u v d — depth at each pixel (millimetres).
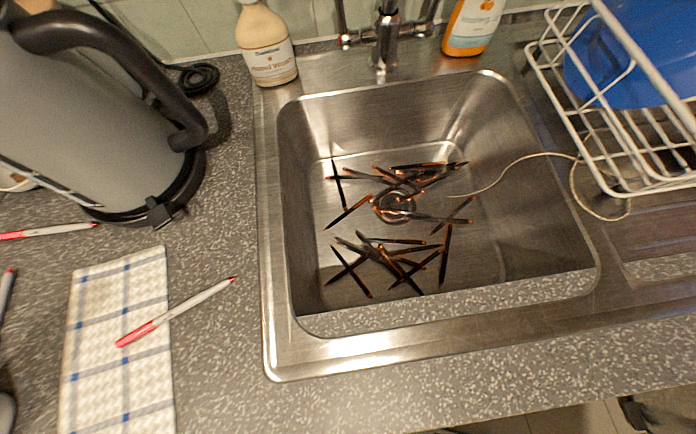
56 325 302
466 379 267
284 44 358
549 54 425
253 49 349
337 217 516
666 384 258
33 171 230
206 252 325
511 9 454
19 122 196
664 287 288
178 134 307
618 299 285
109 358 284
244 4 310
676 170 344
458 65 415
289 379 270
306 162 535
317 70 424
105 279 315
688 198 329
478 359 273
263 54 358
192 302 294
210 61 445
